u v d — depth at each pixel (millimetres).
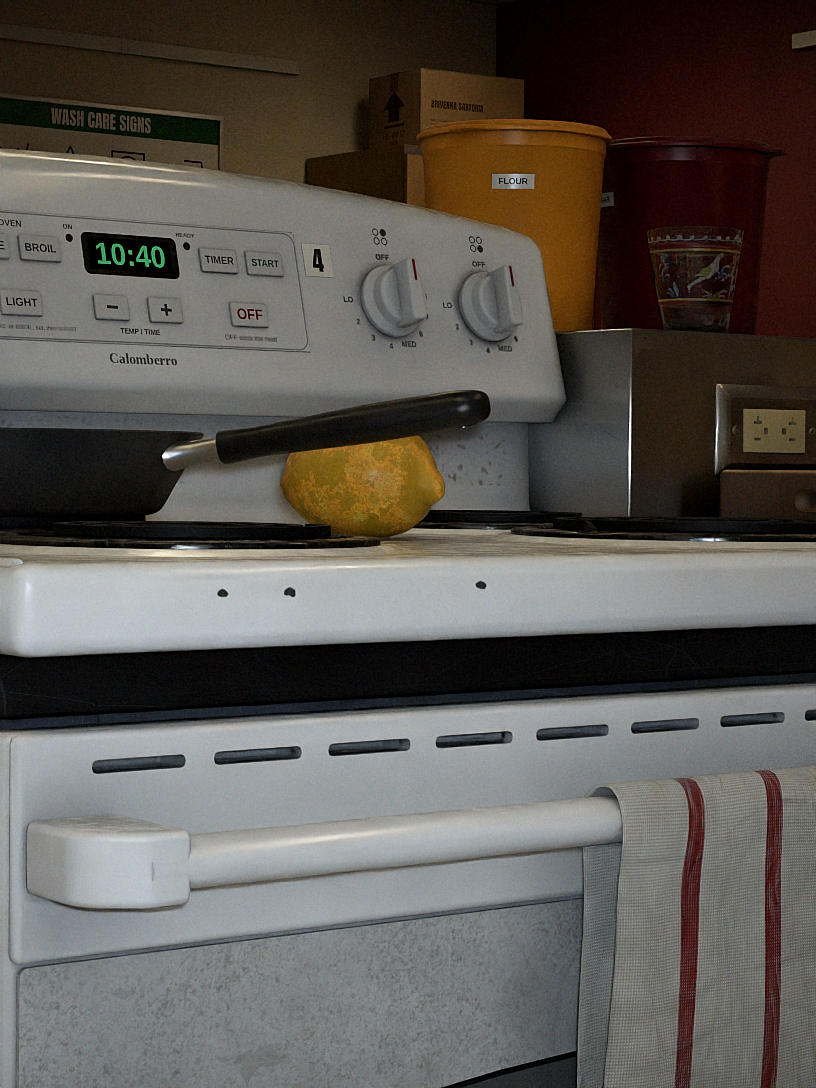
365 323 1836
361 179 9158
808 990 1297
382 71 9635
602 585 1278
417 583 1207
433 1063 1234
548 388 1928
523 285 1937
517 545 1416
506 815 1179
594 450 1933
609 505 1920
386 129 9360
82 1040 1115
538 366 1927
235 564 1149
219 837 1088
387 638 1201
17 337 1658
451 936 1239
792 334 8730
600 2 9485
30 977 1099
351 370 1818
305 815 1180
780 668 1411
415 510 1490
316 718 1185
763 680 1431
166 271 1740
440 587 1216
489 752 1246
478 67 9915
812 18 8644
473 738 1267
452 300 1891
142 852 1058
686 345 1933
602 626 1281
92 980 1117
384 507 1479
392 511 1482
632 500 1905
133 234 1732
